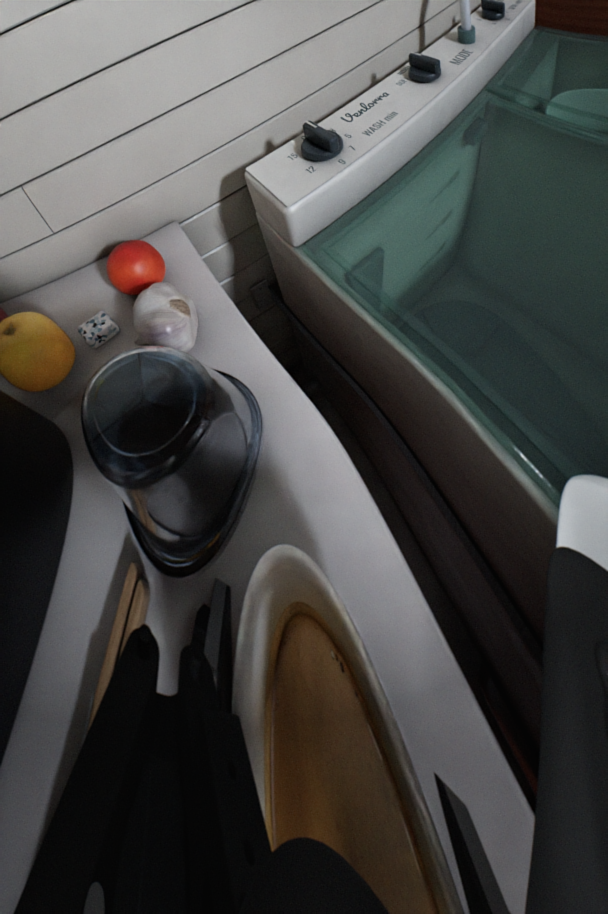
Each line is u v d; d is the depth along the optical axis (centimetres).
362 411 38.8
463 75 40.6
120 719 9.2
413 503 36.2
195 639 11.6
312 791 11.6
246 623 11.7
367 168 36.0
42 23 32.5
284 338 63.6
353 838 11.3
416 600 14.1
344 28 46.7
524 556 19.1
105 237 40.9
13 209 35.6
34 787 14.7
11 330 25.5
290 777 11.8
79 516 18.3
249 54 42.0
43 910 7.3
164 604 15.5
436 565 39.5
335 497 16.0
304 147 38.0
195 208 44.8
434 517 31.2
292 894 5.6
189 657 10.4
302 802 11.6
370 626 14.0
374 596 14.2
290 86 45.5
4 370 23.0
